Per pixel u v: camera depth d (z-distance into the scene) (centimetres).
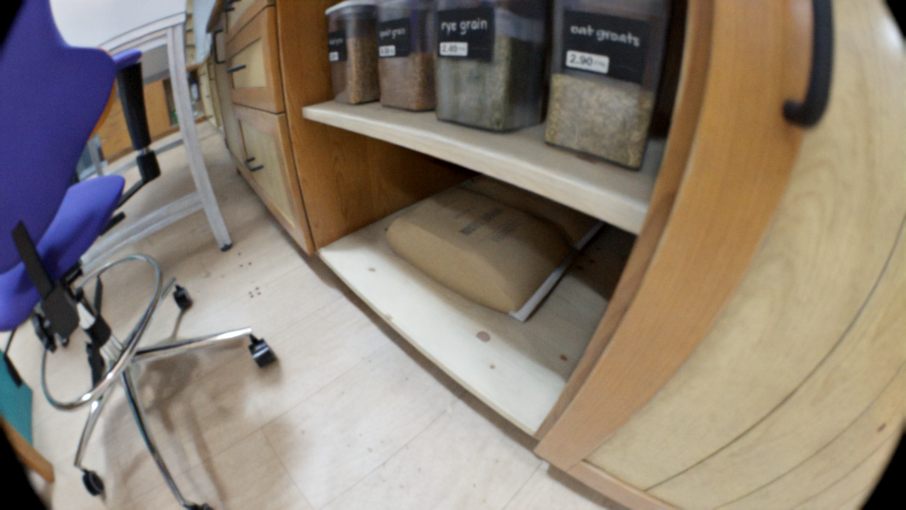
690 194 12.0
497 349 46.3
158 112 262.8
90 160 259.5
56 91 7.9
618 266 63.4
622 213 19.9
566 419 25.7
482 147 27.8
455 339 47.9
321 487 34.4
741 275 11.0
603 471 25.7
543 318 51.6
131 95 25.8
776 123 7.4
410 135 32.4
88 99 13.3
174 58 48.1
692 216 12.3
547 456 31.4
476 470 39.2
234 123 92.8
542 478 37.3
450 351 46.0
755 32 6.3
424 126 34.2
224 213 104.5
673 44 49.0
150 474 23.8
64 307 12.6
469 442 43.4
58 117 9.4
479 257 50.9
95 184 21.8
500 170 26.2
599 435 23.2
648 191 21.4
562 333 48.7
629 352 18.0
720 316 12.9
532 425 35.3
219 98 111.7
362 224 74.2
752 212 9.7
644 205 19.3
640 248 17.0
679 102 12.0
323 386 50.7
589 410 22.9
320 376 52.5
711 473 15.0
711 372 14.1
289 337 59.5
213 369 48.9
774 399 10.3
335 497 33.4
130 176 162.8
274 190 72.6
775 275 9.7
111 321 50.3
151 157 33.7
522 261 50.8
